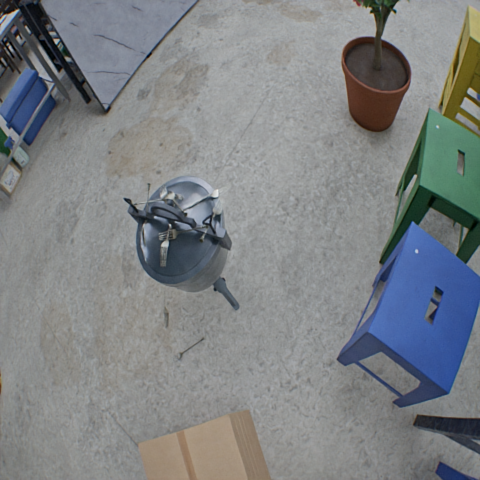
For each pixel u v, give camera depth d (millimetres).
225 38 1740
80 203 1550
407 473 808
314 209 1232
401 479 806
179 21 1950
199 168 1425
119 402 1134
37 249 1535
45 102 1915
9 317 1433
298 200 1260
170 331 1194
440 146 715
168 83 1702
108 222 1451
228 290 1117
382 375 963
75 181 1624
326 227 1196
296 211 1246
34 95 1790
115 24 1494
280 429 985
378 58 1080
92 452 1075
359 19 1585
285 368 1056
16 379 1281
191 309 1207
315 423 965
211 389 1085
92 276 1368
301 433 964
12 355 1339
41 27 1275
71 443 1104
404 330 596
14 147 1658
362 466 868
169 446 755
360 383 975
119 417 1112
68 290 1378
